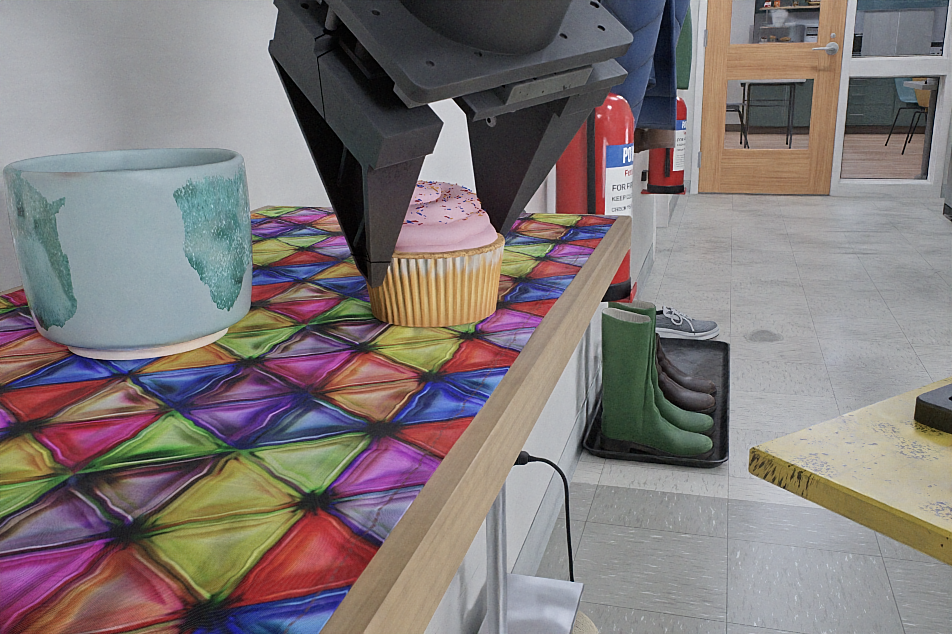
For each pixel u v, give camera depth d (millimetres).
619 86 1940
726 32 6318
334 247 525
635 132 2597
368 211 317
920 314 3536
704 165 6594
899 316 3514
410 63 278
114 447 258
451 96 283
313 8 306
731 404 2667
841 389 2770
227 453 252
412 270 356
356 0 289
